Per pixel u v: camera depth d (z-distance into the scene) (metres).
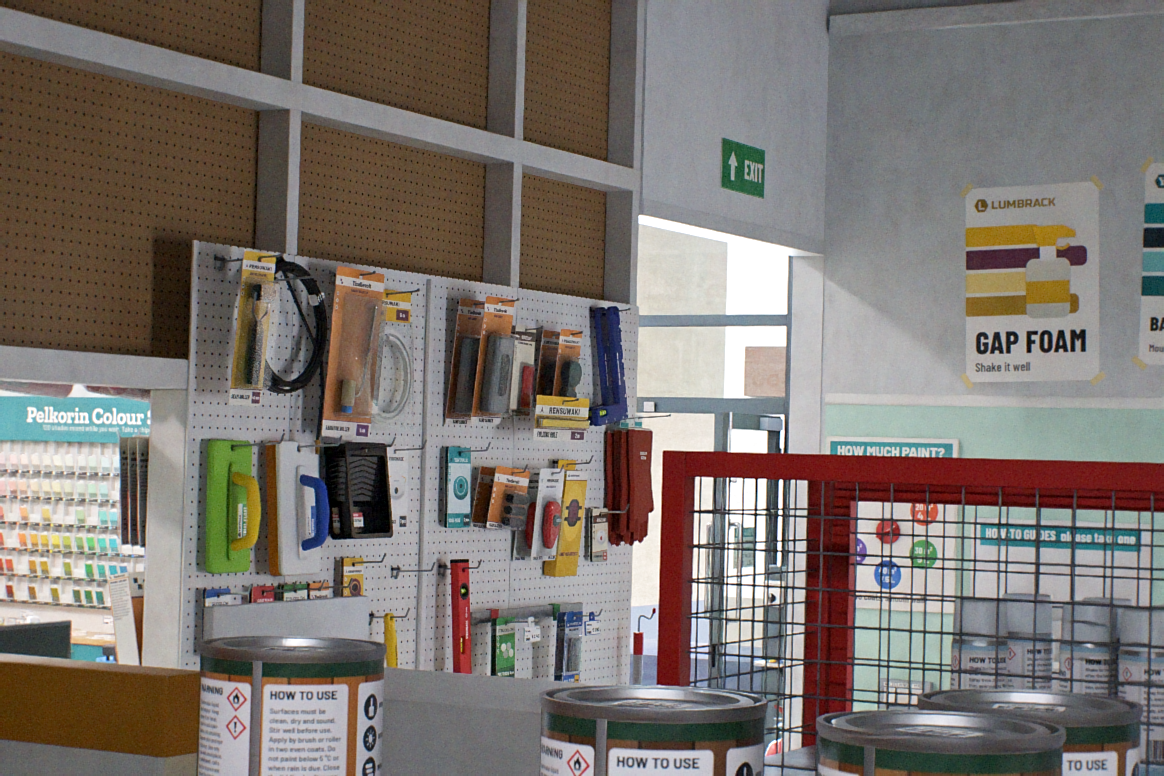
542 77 6.042
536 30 6.012
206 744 1.234
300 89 4.973
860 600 7.305
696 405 12.038
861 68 7.385
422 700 2.897
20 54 4.337
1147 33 6.939
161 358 4.581
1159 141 6.909
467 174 5.727
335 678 1.222
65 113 4.458
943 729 0.968
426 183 5.566
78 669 3.178
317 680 1.217
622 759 0.988
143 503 4.699
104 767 3.150
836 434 7.382
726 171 6.786
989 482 2.460
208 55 4.837
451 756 2.846
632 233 6.306
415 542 5.372
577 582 6.044
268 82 4.874
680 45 6.527
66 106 4.460
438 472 5.455
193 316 4.656
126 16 4.610
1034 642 2.446
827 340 7.409
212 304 4.709
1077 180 7.028
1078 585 6.964
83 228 4.506
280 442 4.662
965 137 7.207
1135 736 1.039
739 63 6.864
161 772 3.102
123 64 4.472
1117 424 6.941
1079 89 7.035
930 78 7.270
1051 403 7.036
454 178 5.675
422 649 5.378
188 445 4.647
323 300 4.939
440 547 5.466
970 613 2.622
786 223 7.172
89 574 13.843
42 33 4.274
